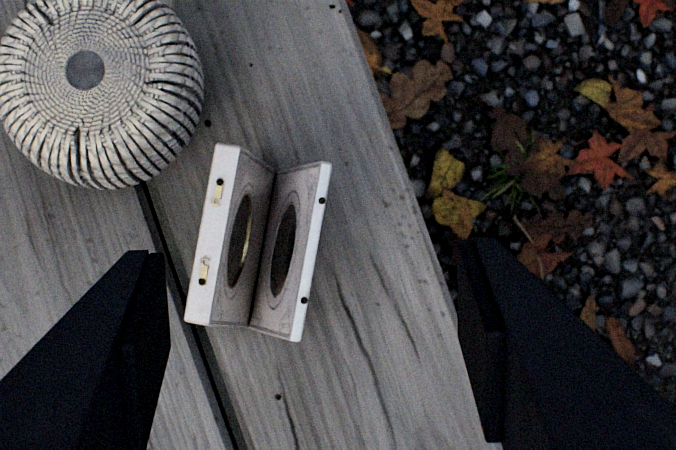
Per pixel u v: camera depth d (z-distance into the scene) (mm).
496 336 146
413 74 1375
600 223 1376
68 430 123
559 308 150
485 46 1388
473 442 544
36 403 129
